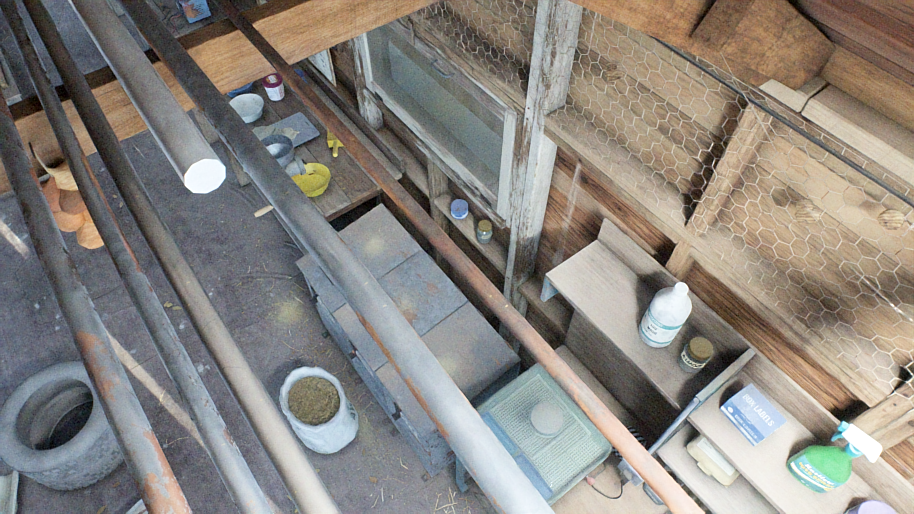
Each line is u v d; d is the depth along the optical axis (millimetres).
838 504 1376
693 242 1511
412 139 2654
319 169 2940
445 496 2887
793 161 1253
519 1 1728
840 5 652
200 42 991
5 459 2653
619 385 2211
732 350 1572
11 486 2886
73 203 960
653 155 1596
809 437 1470
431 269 2720
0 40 5159
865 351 1300
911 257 1140
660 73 1307
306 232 695
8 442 2684
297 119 3173
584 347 2291
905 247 1140
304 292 3581
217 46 1008
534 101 1759
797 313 1358
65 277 667
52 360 3331
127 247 706
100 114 838
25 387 2842
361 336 2602
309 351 3352
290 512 2850
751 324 1613
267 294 3576
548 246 2338
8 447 2668
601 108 1672
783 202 1328
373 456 3005
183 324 3461
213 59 1021
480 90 1993
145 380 3257
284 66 903
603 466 2141
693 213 1458
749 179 1374
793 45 899
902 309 1213
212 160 752
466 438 548
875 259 1100
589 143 1687
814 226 1291
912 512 1325
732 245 1390
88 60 4957
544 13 1524
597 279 1753
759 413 1437
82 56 4992
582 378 2341
